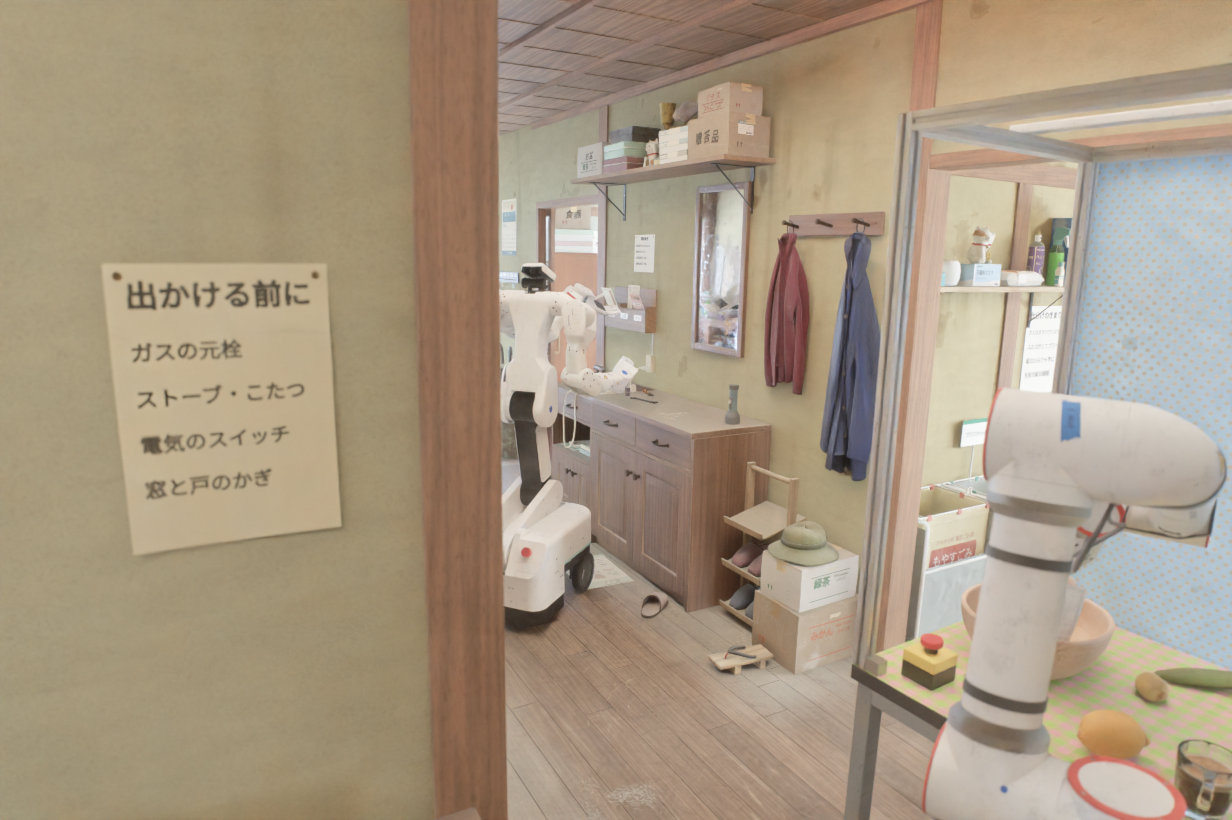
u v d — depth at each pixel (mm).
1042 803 844
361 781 963
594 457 4010
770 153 3264
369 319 866
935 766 913
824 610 2868
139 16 710
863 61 2780
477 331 918
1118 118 1251
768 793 2213
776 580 2913
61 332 727
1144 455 804
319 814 944
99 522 772
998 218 3346
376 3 808
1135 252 1505
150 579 805
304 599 888
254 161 781
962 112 1161
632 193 4284
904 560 2879
